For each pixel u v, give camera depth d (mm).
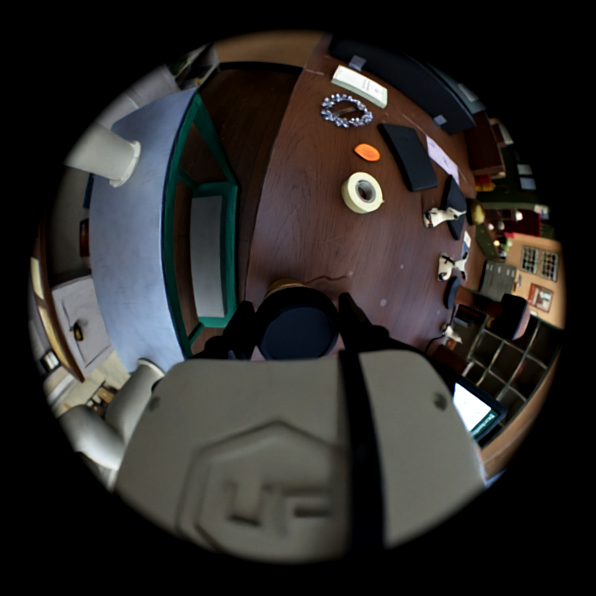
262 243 173
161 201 186
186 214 827
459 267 189
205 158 704
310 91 95
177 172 202
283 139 129
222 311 862
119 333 239
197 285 783
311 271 195
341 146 142
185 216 830
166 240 233
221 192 720
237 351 82
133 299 228
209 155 702
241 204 893
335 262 196
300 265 190
